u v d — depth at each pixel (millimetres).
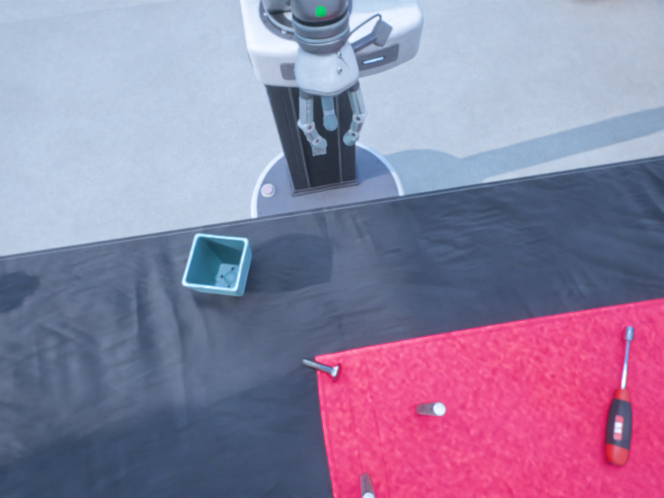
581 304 713
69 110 1873
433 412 512
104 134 1820
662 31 1913
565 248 749
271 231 781
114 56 1977
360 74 688
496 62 1886
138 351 711
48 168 1768
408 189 1674
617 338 687
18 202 1714
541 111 1784
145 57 1969
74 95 1902
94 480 644
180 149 1780
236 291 656
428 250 757
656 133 1725
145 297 744
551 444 635
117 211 1684
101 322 731
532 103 1800
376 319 716
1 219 1689
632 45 1891
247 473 639
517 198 788
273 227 784
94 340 720
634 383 662
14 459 658
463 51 1916
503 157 1711
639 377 665
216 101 1864
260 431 659
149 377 695
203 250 711
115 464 650
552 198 785
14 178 1756
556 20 1961
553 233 760
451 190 799
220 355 703
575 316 702
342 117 1095
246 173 1727
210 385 687
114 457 654
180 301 739
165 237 784
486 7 2006
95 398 686
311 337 709
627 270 731
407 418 655
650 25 1928
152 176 1737
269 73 671
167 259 768
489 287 729
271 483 633
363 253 759
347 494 621
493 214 778
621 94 1800
